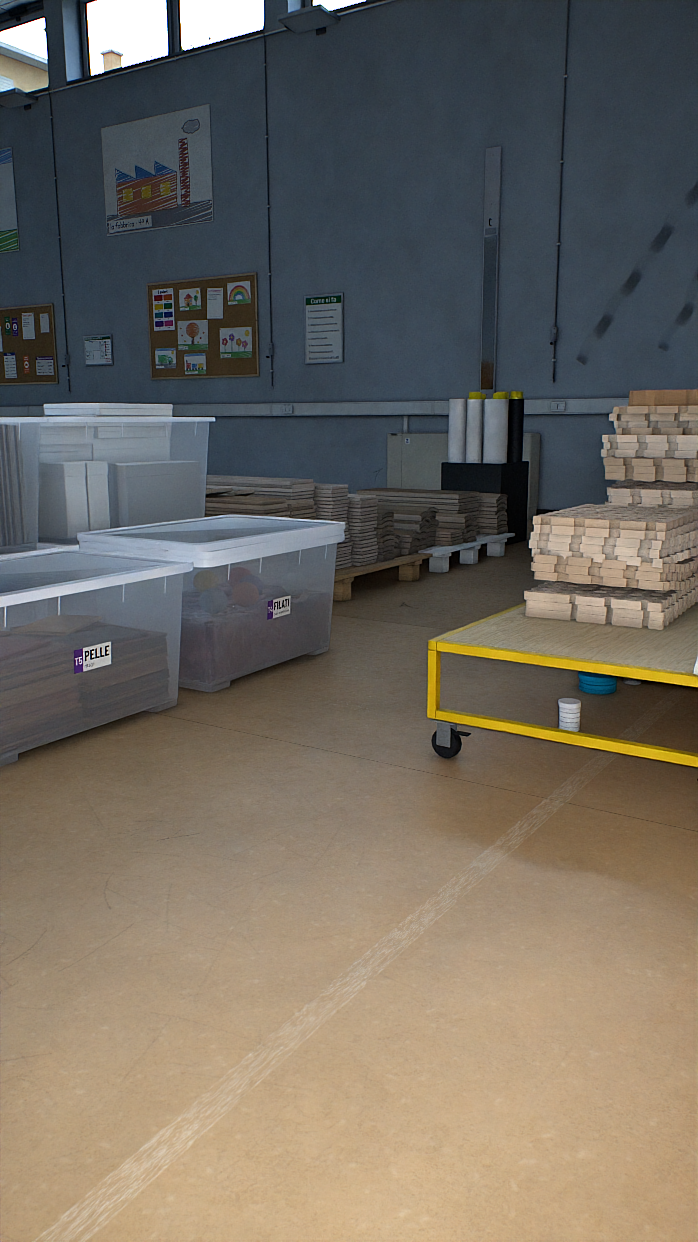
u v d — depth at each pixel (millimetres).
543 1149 1161
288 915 1704
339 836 2024
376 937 1631
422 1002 1450
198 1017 1416
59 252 11031
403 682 3203
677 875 1849
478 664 3434
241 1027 1393
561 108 7753
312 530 3375
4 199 11350
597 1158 1147
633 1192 1098
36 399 11664
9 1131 1194
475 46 8042
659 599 2587
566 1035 1373
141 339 10589
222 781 2334
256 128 9327
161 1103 1240
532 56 7807
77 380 11232
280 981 1505
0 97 10655
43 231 11110
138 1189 1104
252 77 9253
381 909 1723
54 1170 1133
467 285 8437
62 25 10420
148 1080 1283
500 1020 1407
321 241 9152
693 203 7347
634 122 7476
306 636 3527
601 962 1555
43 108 10778
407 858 1922
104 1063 1317
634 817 2117
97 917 1701
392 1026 1393
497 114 8039
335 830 2054
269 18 9044
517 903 1744
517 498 6715
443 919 1689
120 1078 1287
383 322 8943
